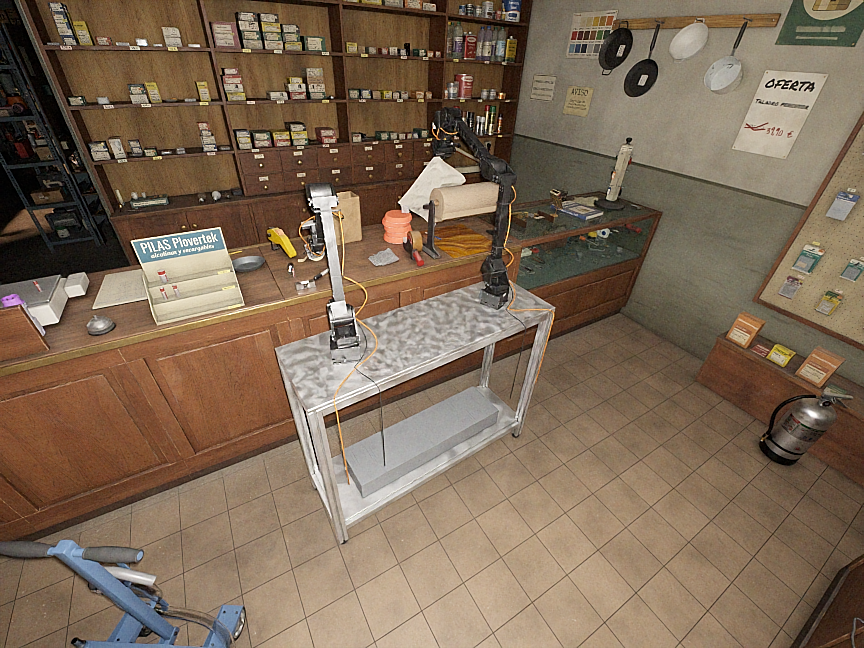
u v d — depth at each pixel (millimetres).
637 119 2695
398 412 2252
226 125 2637
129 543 1572
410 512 1750
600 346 2870
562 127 3263
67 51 2122
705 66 2247
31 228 4362
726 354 2364
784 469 2006
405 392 2325
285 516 1708
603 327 3085
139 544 1571
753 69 2055
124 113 2402
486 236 2172
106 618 1348
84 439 1421
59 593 1401
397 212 2021
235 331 1509
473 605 1450
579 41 2897
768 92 2026
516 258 2157
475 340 1408
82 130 2232
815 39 1804
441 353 1337
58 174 3894
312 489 1823
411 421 1881
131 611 1035
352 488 1679
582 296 2769
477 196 1862
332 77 2917
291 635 1345
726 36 2115
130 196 2651
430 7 2815
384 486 1694
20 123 7779
